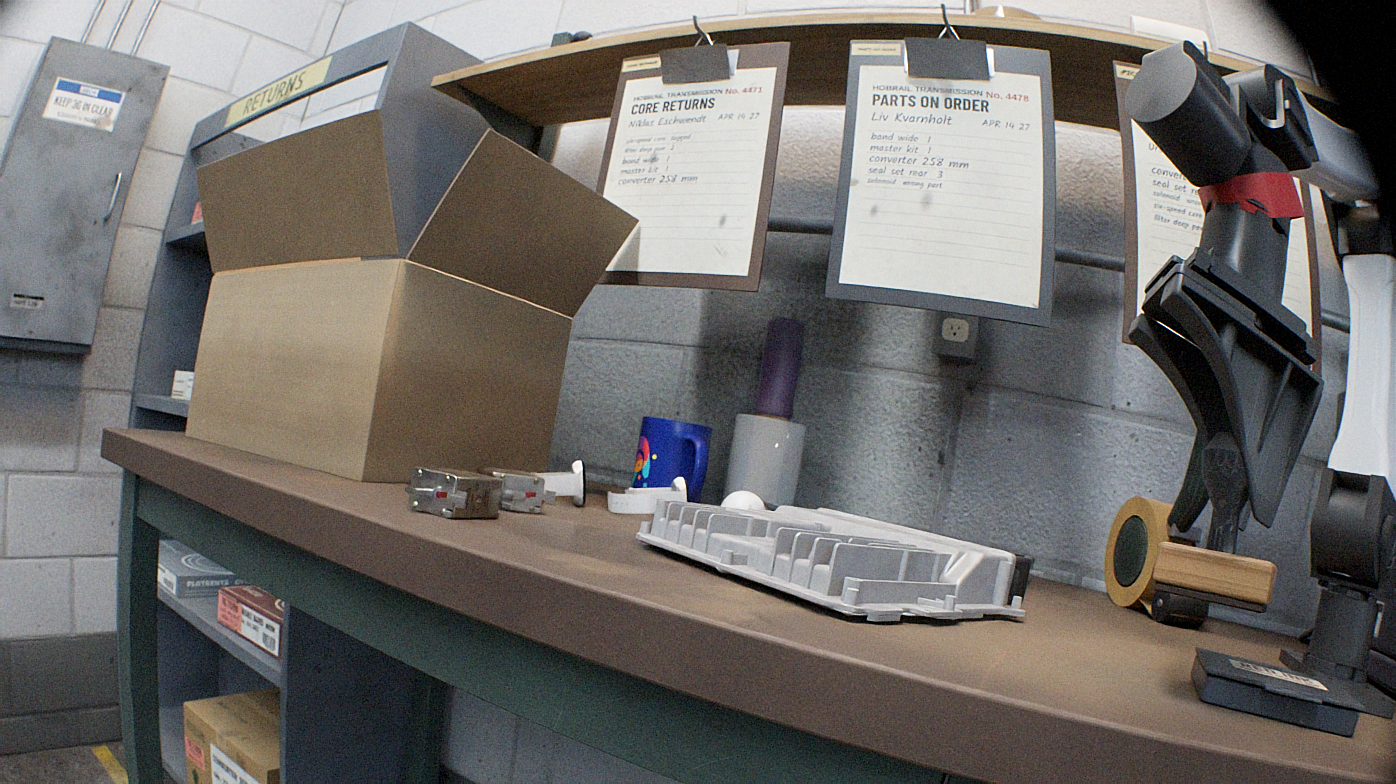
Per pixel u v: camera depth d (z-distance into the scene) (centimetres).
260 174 66.6
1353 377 33.7
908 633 37.3
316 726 118.2
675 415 113.6
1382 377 30.6
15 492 129.8
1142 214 53.6
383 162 58.0
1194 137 24.3
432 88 109.4
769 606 39.0
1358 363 33.1
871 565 41.6
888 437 96.5
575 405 122.7
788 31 75.3
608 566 43.3
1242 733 23.3
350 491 56.7
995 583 46.7
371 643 51.2
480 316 73.3
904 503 95.4
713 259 77.8
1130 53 53.9
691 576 44.6
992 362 88.6
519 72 98.4
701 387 111.0
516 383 80.6
